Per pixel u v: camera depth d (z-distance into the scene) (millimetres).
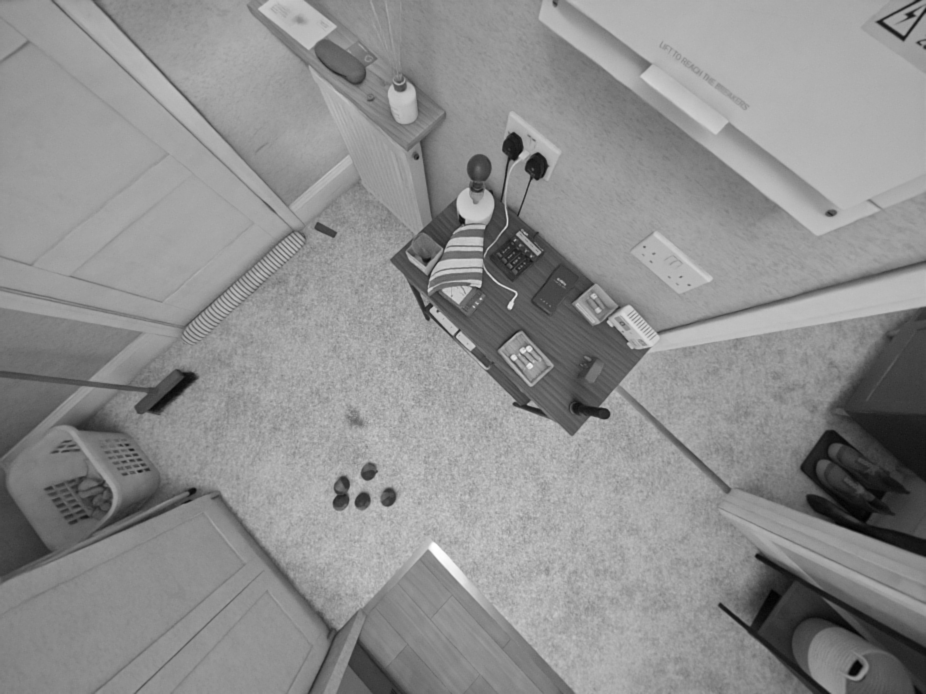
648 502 1459
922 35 188
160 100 896
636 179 528
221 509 1416
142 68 810
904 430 1280
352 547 1426
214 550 1214
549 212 771
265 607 1195
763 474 1479
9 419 1232
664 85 300
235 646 1018
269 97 1108
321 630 1333
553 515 1449
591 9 309
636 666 1346
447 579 1401
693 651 1355
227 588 1134
